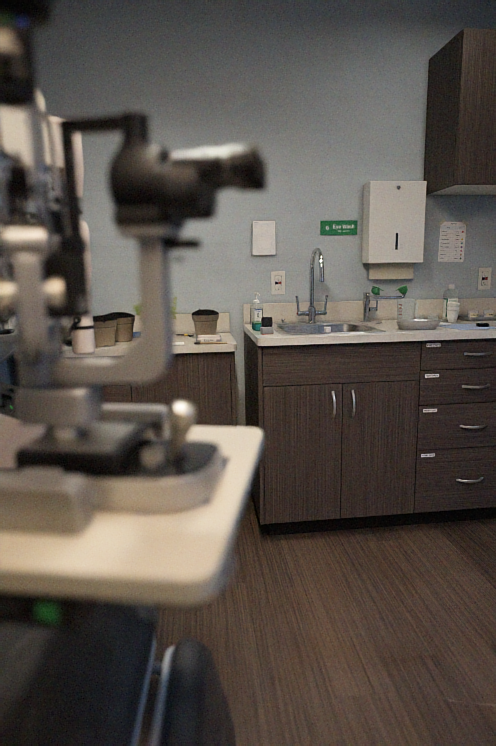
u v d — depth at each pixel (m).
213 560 0.502
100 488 0.598
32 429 1.242
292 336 2.001
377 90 2.406
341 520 2.263
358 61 2.371
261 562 2.032
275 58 2.328
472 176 2.214
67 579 0.488
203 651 1.025
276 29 2.306
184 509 0.612
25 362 0.632
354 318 2.580
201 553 0.515
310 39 2.330
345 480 2.140
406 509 2.199
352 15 2.331
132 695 0.799
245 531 2.278
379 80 2.398
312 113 2.392
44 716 0.720
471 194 2.531
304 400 2.052
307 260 2.519
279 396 2.037
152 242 0.591
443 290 2.629
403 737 1.259
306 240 2.500
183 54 2.281
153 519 0.588
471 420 2.154
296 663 1.504
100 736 0.707
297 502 2.134
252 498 2.610
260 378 2.014
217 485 0.663
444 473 2.187
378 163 2.470
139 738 1.270
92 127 0.584
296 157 2.421
